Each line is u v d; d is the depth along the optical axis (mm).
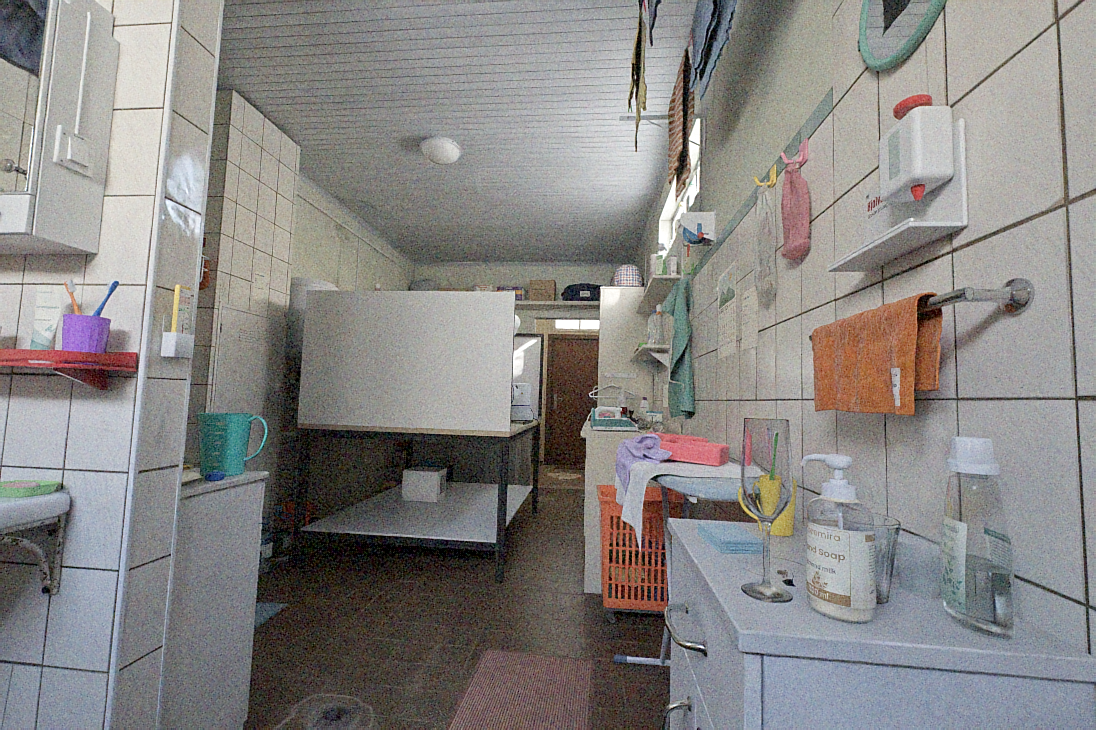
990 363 579
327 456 3624
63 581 993
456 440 2713
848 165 919
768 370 1313
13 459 1027
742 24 1638
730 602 545
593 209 4076
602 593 2218
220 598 1264
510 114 2750
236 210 2614
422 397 2736
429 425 2719
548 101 2623
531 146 3091
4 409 1040
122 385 1014
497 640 2012
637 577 2163
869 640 466
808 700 473
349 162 3390
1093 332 459
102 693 965
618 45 2189
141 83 1068
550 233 4698
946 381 649
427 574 2729
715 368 1889
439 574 2734
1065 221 490
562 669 1804
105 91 1051
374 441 4184
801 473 1090
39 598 996
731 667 525
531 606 2352
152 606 1047
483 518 3122
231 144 2567
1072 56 487
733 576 628
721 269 1833
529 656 1887
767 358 1323
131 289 1030
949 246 650
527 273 5761
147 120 1059
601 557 2269
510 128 2894
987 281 586
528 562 2983
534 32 2128
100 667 969
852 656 465
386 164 3397
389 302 2802
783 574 605
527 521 3978
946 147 632
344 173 3557
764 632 476
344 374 2795
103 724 961
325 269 3969
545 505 4600
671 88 2477
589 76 2406
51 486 972
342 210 4198
